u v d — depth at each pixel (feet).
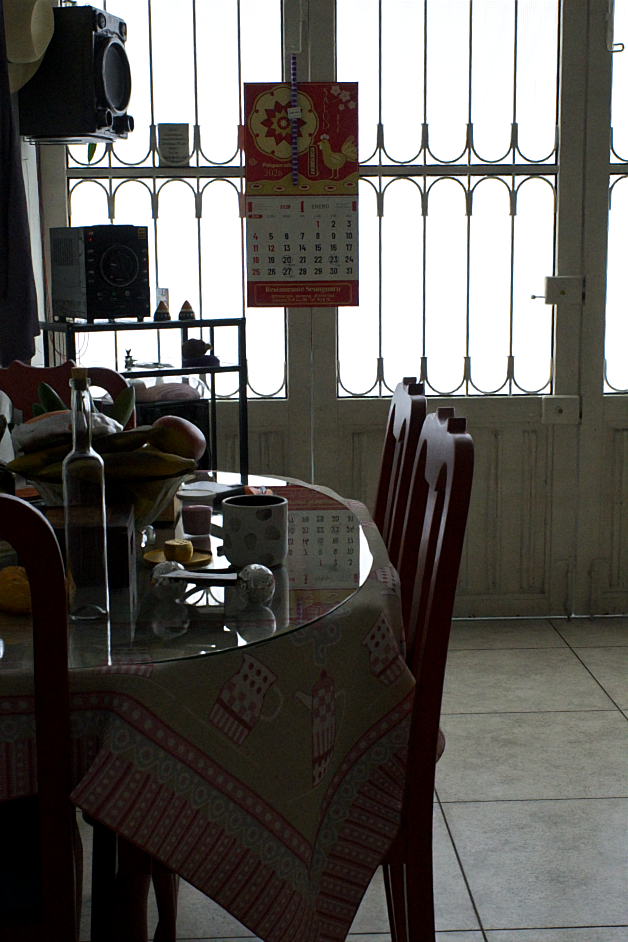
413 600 6.562
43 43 11.725
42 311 13.656
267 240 13.762
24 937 5.065
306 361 14.011
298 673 5.516
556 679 12.585
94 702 5.036
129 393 7.429
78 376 5.512
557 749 10.835
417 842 5.986
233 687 5.241
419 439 6.962
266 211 13.713
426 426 6.784
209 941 7.881
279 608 5.867
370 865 5.986
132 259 11.910
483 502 14.426
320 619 5.675
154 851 5.041
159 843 5.055
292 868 5.518
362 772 6.077
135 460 6.619
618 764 10.509
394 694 6.046
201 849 5.221
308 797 5.577
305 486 8.847
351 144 13.643
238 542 6.481
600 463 14.320
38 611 4.751
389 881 7.724
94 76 12.145
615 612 14.603
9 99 10.787
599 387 14.184
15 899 5.199
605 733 11.180
